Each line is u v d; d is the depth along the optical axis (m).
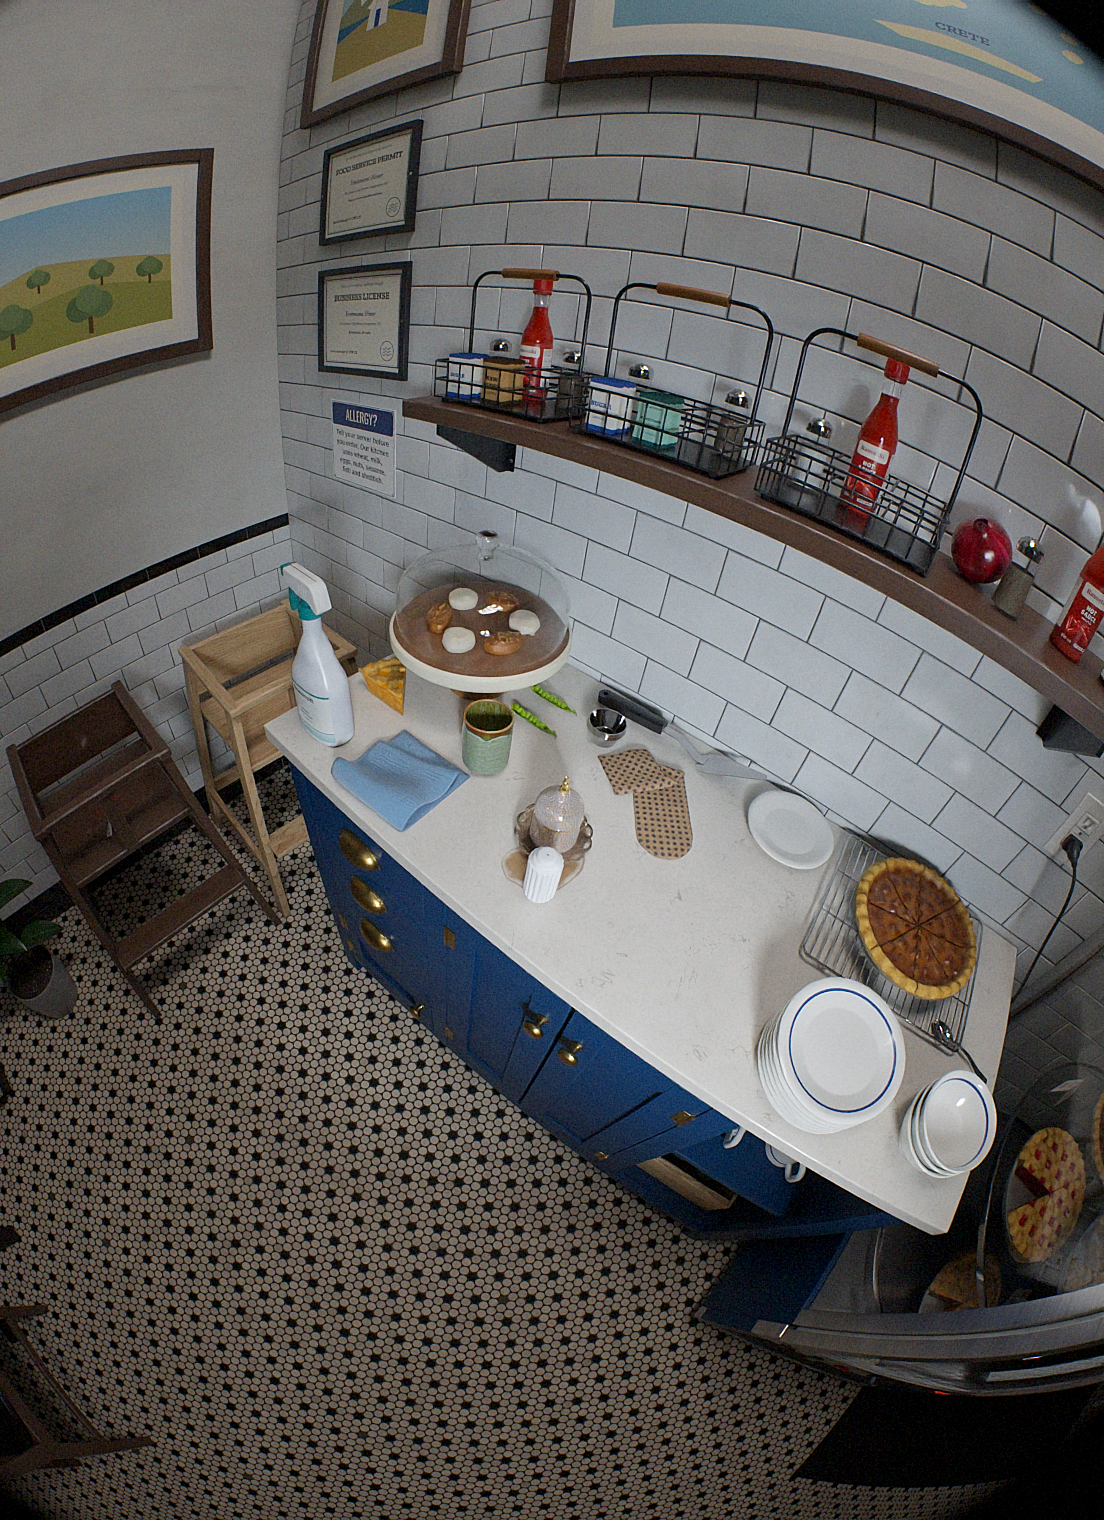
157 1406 0.427
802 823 0.796
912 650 0.613
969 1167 0.337
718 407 0.596
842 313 0.458
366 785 0.759
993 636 0.382
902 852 0.745
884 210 0.337
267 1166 1.039
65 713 1.209
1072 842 0.499
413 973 1.084
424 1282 0.876
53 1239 0.702
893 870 0.687
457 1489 0.407
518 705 0.939
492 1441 0.540
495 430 0.660
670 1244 0.960
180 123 0.553
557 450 0.618
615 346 0.679
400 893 0.878
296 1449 0.444
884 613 0.621
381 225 0.771
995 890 0.637
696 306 0.572
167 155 0.590
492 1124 1.197
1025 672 0.370
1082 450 0.330
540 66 0.422
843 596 0.652
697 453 0.590
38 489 0.887
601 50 0.353
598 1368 0.709
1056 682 0.347
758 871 0.738
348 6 0.400
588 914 0.677
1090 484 0.341
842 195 0.358
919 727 0.649
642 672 0.956
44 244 0.548
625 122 0.440
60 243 0.575
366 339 0.957
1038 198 0.181
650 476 0.559
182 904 1.235
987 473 0.438
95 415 0.905
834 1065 0.477
